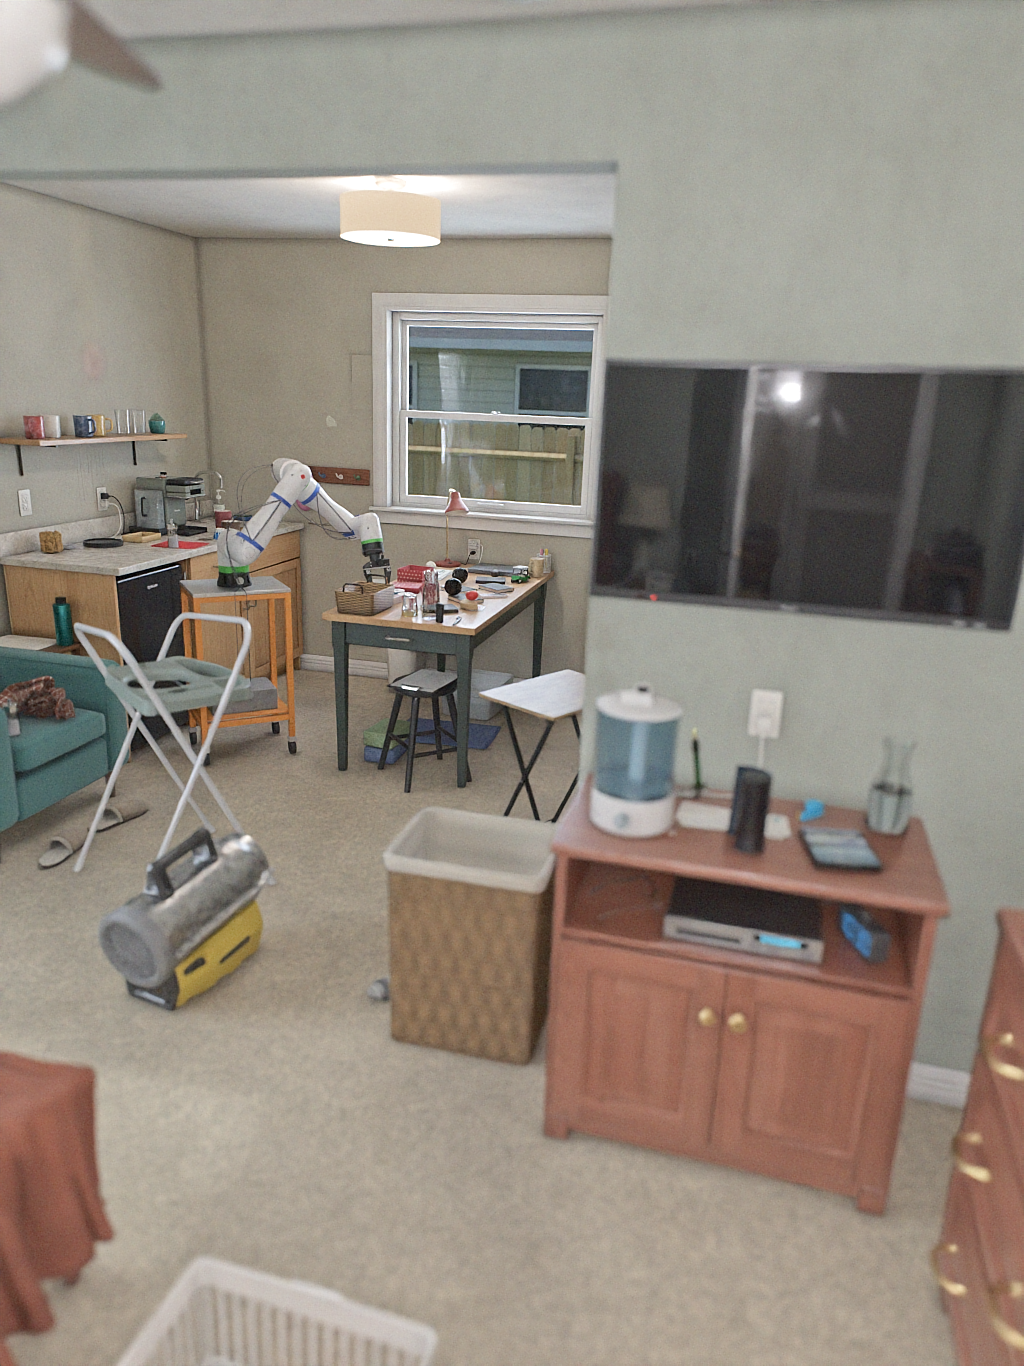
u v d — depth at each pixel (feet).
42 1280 5.642
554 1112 7.461
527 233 15.871
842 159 6.536
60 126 7.921
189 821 12.829
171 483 16.568
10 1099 5.580
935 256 6.547
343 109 7.297
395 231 11.861
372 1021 8.933
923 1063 8.186
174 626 11.467
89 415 15.010
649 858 6.663
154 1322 5.193
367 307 17.485
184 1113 7.754
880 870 6.584
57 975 9.466
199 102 7.569
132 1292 6.256
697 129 6.712
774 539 6.990
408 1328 5.202
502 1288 6.359
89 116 7.834
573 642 18.203
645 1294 6.358
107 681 10.786
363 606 13.775
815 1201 7.142
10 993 9.175
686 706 7.869
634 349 7.213
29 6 3.061
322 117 7.354
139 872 11.468
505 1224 6.836
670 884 7.759
